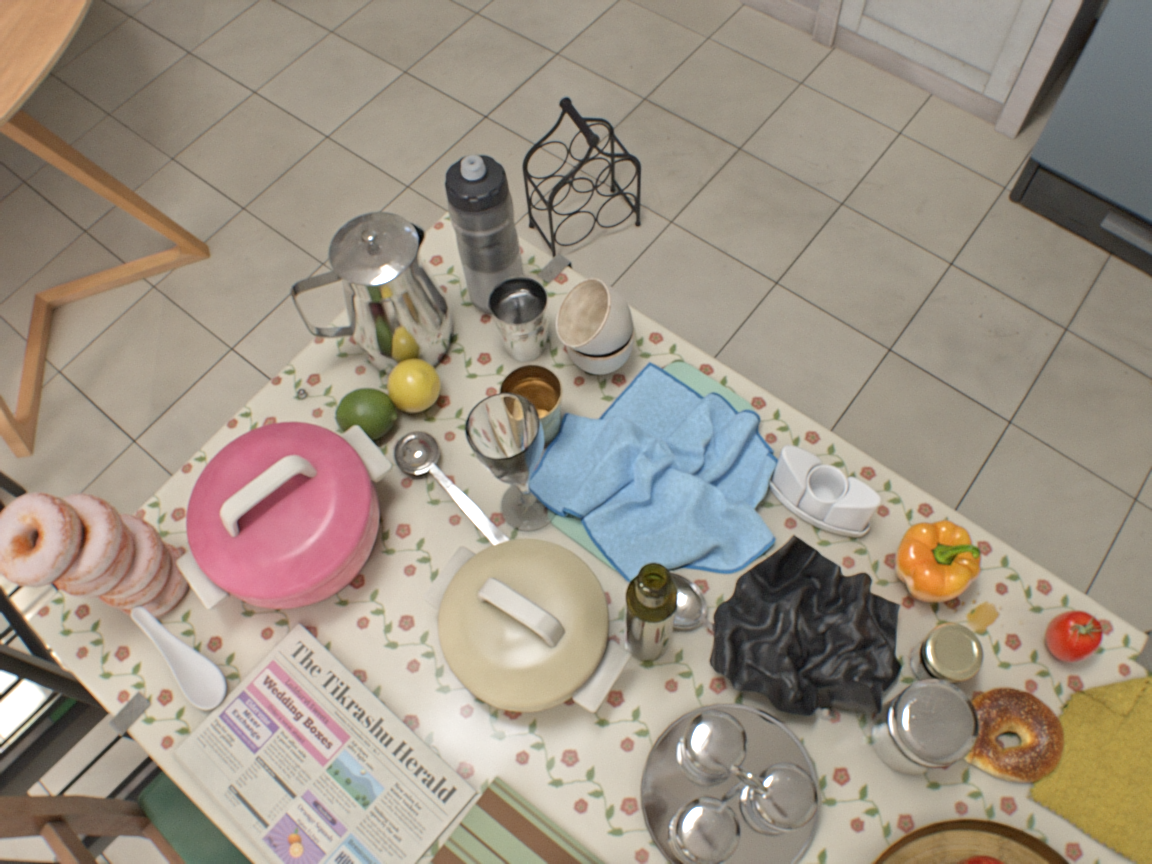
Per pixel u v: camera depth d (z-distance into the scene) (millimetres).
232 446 971
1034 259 2093
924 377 1961
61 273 2194
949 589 905
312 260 2173
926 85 2333
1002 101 2203
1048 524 1796
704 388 1099
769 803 825
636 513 1027
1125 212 1970
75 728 1227
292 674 958
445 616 894
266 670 961
